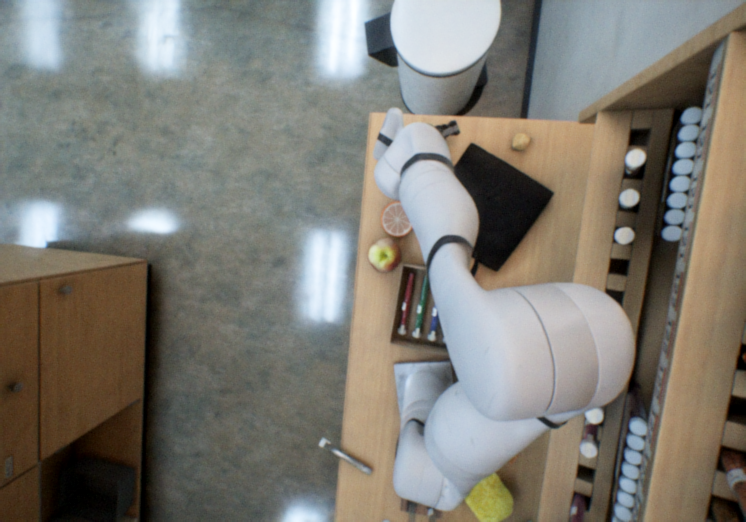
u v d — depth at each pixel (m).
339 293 1.856
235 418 2.014
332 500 1.959
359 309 0.918
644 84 0.416
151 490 2.145
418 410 0.710
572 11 1.136
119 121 1.978
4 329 1.257
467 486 0.466
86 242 2.076
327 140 1.800
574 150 0.807
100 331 1.642
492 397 0.251
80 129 2.021
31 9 2.008
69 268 1.549
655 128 0.492
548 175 0.820
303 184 1.839
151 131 1.952
